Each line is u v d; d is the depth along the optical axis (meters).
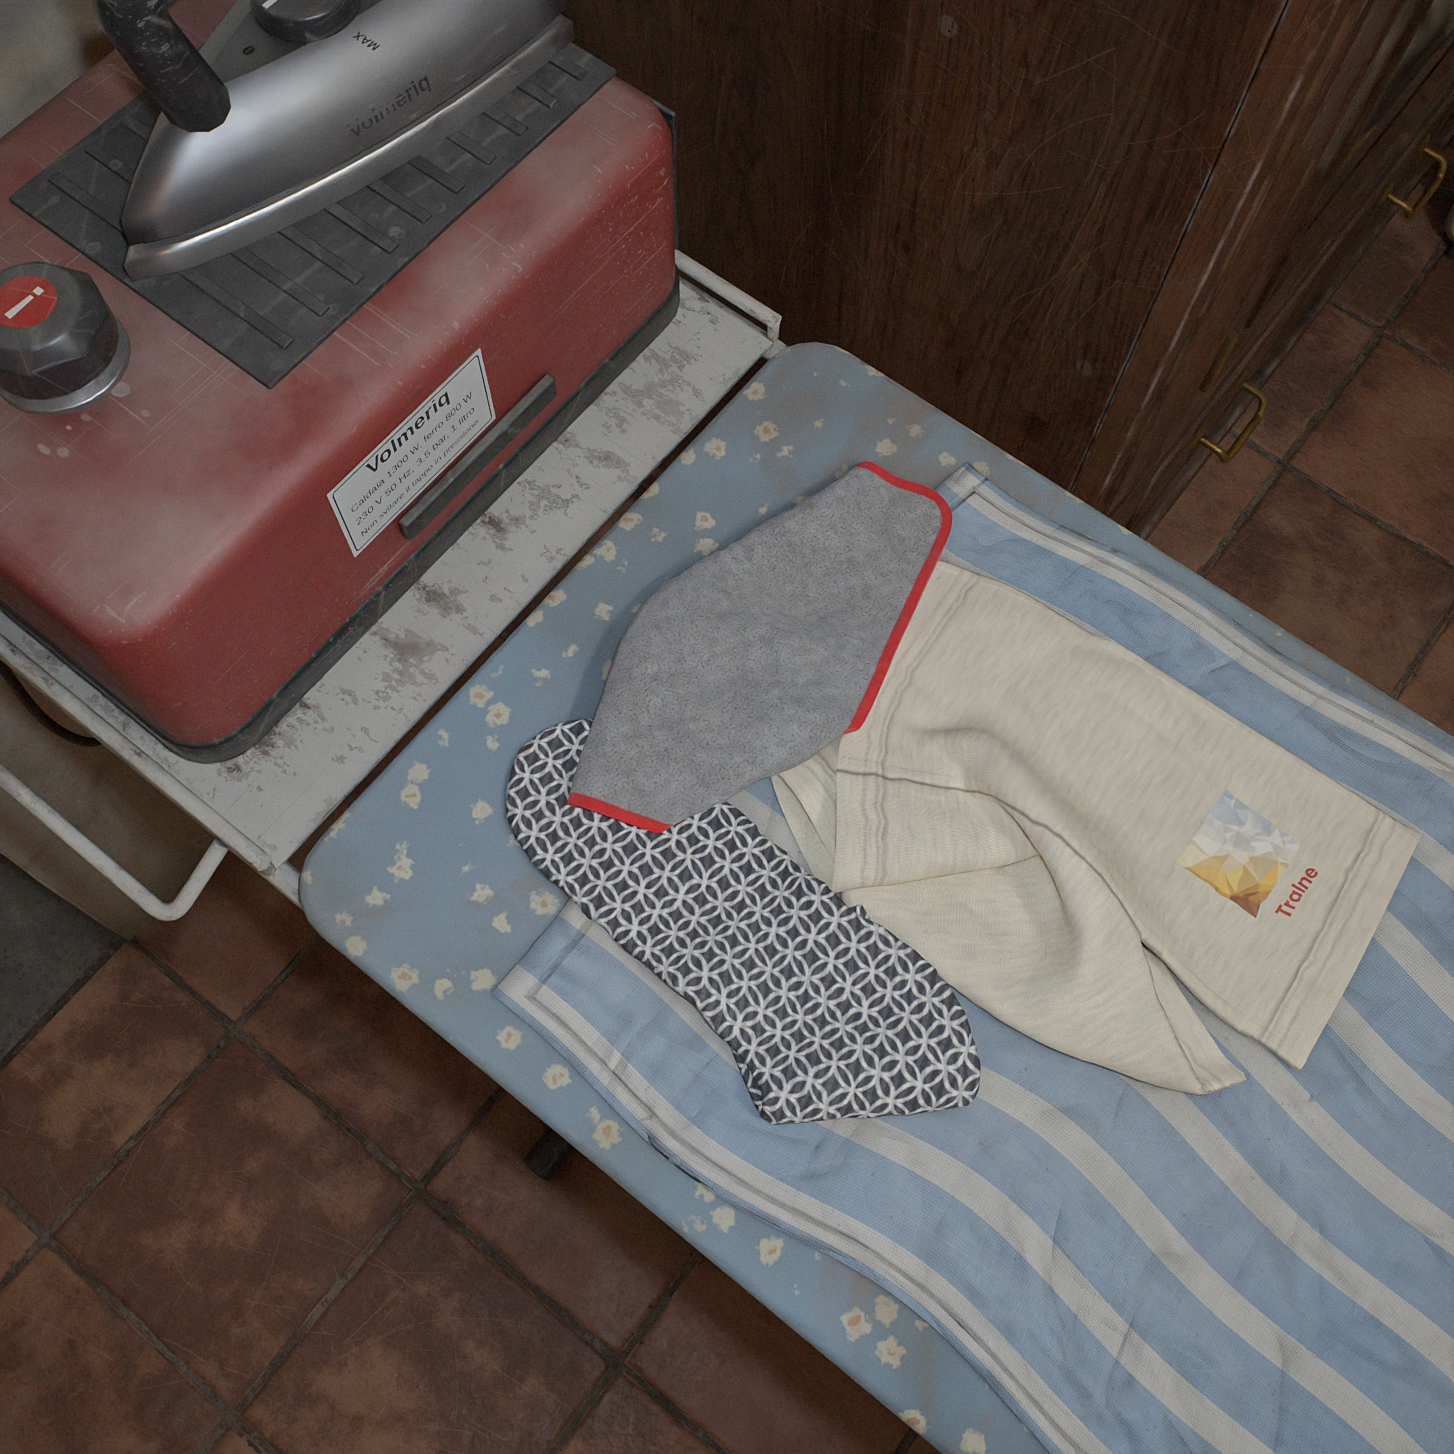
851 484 0.679
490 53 0.596
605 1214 1.392
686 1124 0.576
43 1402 1.320
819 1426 1.324
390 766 0.635
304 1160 1.406
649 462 0.717
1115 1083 0.586
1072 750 0.637
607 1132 0.576
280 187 0.573
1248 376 1.529
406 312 0.580
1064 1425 0.536
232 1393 1.326
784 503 0.689
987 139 0.902
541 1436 1.317
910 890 0.606
